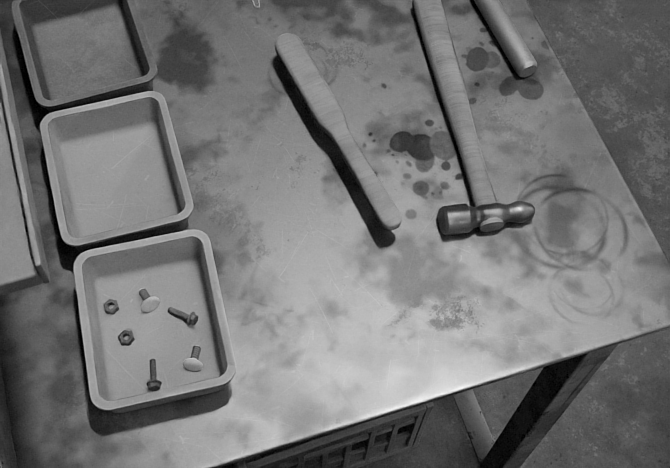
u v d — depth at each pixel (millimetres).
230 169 995
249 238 956
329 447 1413
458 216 943
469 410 1614
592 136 1030
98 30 1075
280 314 917
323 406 874
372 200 939
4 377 878
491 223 950
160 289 921
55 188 925
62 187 940
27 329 901
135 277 927
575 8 2309
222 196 979
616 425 1804
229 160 1000
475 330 915
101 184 977
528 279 944
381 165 1003
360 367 893
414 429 1470
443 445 1583
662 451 1782
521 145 1021
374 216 973
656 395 1835
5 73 671
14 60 1055
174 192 973
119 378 876
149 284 924
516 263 952
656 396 1834
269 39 1081
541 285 941
